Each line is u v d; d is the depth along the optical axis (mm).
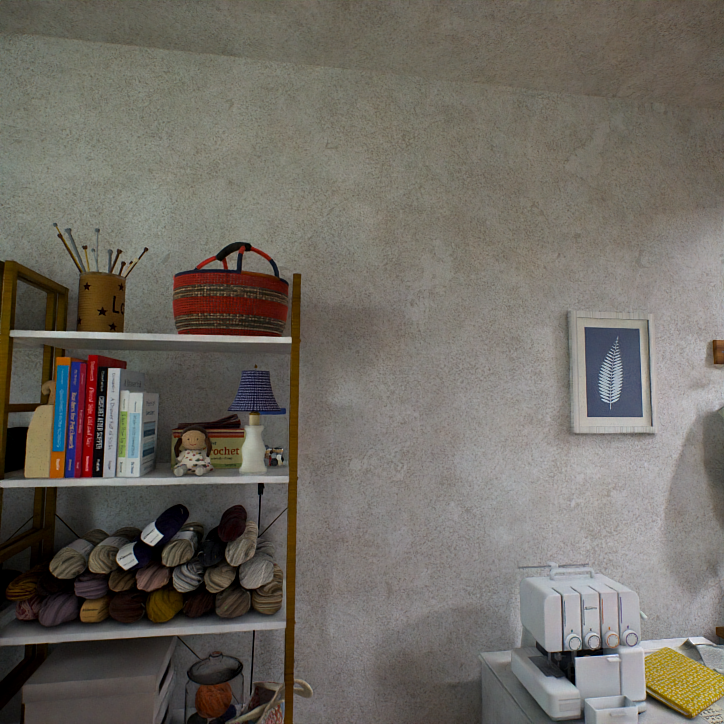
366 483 1602
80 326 1272
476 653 1611
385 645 1570
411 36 1554
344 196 1671
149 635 1150
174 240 1573
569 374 1742
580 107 1837
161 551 1318
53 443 1171
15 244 1500
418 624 1591
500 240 1744
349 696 1540
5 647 1408
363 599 1571
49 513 1389
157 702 1202
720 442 1811
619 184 1836
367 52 1627
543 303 1749
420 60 1664
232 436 1357
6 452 1263
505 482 1674
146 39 1576
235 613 1189
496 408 1691
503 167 1769
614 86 1794
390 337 1655
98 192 1550
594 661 1243
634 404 1756
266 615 1230
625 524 1728
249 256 1605
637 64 1676
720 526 1783
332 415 1604
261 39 1572
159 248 1564
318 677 1531
